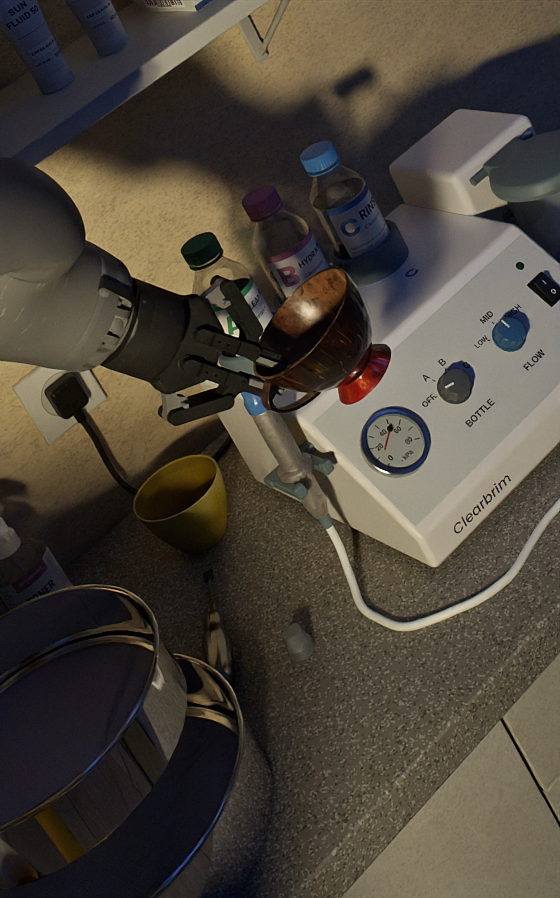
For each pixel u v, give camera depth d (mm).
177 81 1749
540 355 1487
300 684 1343
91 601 1312
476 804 1300
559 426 1462
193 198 1765
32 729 1262
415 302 1520
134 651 1295
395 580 1412
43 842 1099
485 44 2015
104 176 1699
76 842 1106
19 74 1637
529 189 1552
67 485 1683
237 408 1537
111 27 1554
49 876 1265
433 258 1584
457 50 1988
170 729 1170
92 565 1649
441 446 1421
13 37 1505
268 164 1824
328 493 1477
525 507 1424
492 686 1252
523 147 1629
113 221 1707
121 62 1518
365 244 1587
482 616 1321
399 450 1413
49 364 1146
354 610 1400
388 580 1417
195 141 1765
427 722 1239
